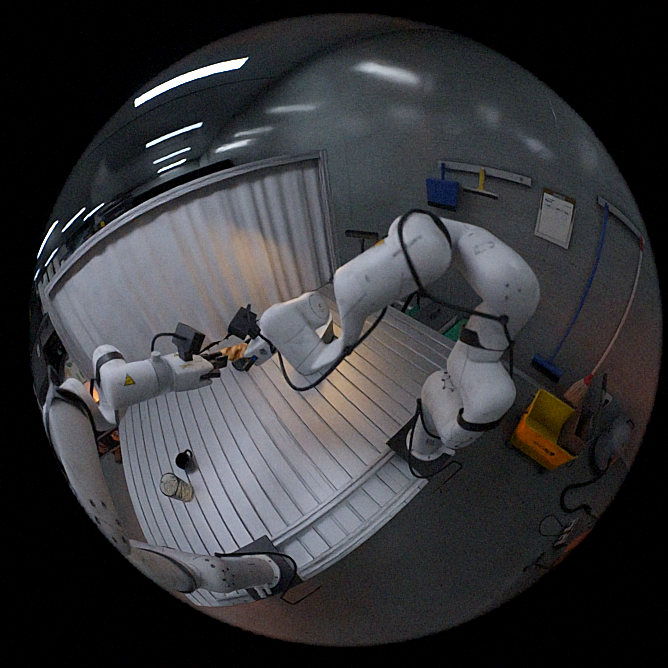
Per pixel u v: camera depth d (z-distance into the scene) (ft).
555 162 2.422
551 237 3.359
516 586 1.287
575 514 2.106
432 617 1.489
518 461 3.767
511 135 2.823
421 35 1.833
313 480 2.101
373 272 0.986
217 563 0.769
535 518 2.658
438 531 3.124
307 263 4.388
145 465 2.105
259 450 2.412
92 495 0.237
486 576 2.037
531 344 4.836
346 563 2.870
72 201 5.280
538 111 1.871
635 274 1.770
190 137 11.821
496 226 4.318
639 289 1.749
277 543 1.534
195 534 1.550
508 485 3.450
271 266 3.922
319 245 4.417
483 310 1.087
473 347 1.196
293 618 1.751
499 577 1.865
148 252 2.469
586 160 1.702
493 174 3.624
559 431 3.548
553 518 2.423
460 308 0.984
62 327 1.635
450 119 3.586
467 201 4.562
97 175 6.002
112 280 2.244
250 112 9.300
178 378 1.264
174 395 3.010
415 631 1.116
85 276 1.849
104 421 0.764
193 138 12.560
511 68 1.231
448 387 1.482
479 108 2.903
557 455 2.860
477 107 2.918
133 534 2.404
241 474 2.154
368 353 3.342
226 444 2.430
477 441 4.349
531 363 4.684
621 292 2.311
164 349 3.191
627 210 1.282
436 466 1.970
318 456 2.298
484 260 0.888
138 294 2.619
